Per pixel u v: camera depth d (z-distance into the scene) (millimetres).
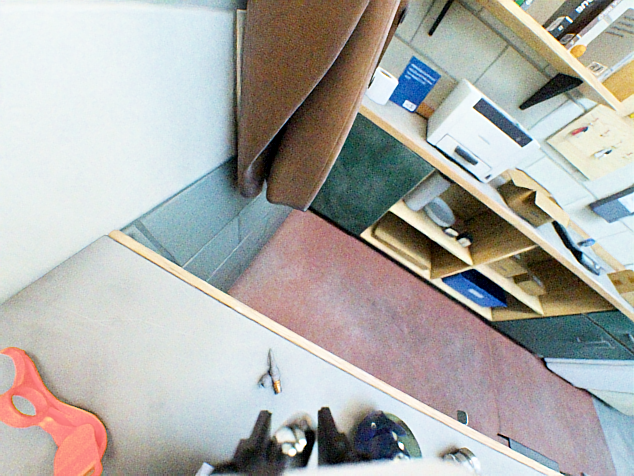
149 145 209
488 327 1748
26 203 142
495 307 1698
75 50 122
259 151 279
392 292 1495
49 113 128
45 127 130
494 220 1334
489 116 759
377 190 1135
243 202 548
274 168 324
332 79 213
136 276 207
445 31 894
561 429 1488
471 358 1482
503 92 964
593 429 1645
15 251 151
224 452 168
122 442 148
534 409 1479
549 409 1545
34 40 104
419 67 909
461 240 1327
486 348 1603
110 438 146
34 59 108
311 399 216
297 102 218
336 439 72
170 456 155
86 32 121
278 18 168
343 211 1383
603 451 1558
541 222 969
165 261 226
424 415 256
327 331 1144
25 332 154
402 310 1446
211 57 214
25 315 159
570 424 1558
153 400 167
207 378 190
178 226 341
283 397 207
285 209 1212
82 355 162
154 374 176
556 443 1397
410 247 1585
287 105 220
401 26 940
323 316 1181
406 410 250
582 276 989
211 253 547
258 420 86
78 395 150
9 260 150
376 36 190
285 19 166
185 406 174
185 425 167
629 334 1126
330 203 1377
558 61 718
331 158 301
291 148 287
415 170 956
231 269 847
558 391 1705
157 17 150
